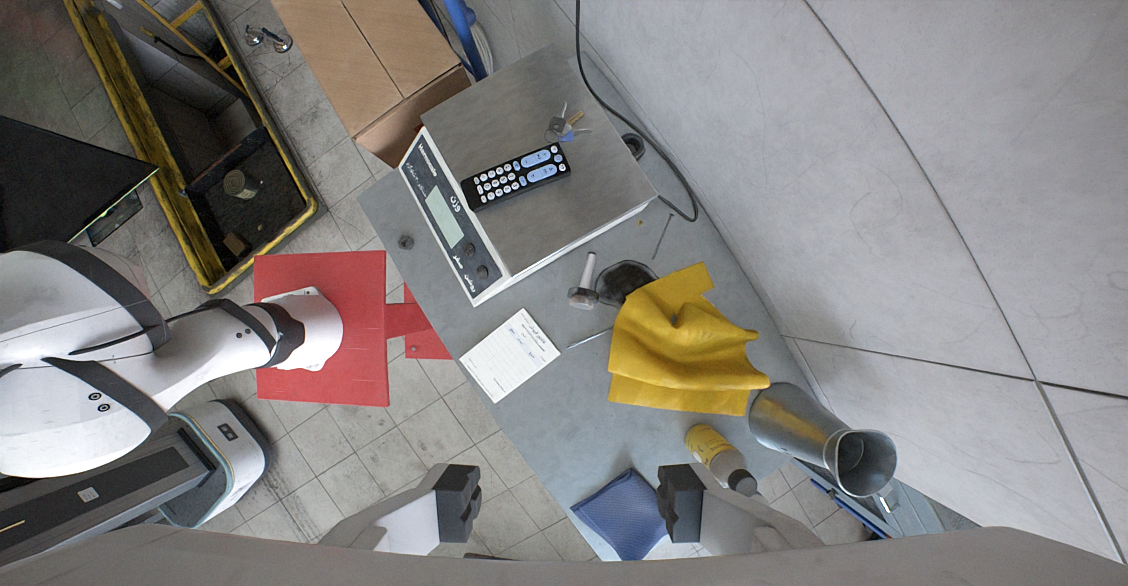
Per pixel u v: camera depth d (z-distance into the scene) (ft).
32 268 0.702
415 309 3.120
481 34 2.953
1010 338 0.645
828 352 1.361
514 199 1.347
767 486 4.428
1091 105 0.380
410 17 1.532
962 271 0.672
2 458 0.673
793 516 4.423
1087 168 0.415
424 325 3.327
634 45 1.292
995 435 0.795
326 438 4.508
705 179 1.490
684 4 0.933
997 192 0.536
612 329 1.651
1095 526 0.656
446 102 1.350
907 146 0.641
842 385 1.389
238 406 4.391
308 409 4.509
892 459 1.094
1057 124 0.420
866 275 0.947
